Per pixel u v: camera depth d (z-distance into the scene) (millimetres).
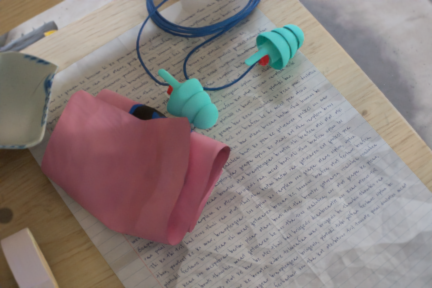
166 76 494
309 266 459
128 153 481
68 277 452
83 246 462
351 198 481
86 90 515
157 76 521
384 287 453
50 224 468
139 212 452
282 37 508
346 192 483
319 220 474
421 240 468
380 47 1633
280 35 509
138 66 525
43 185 481
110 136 476
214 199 479
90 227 468
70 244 462
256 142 499
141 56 529
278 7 553
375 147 499
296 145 498
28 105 496
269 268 458
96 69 523
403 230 471
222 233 468
